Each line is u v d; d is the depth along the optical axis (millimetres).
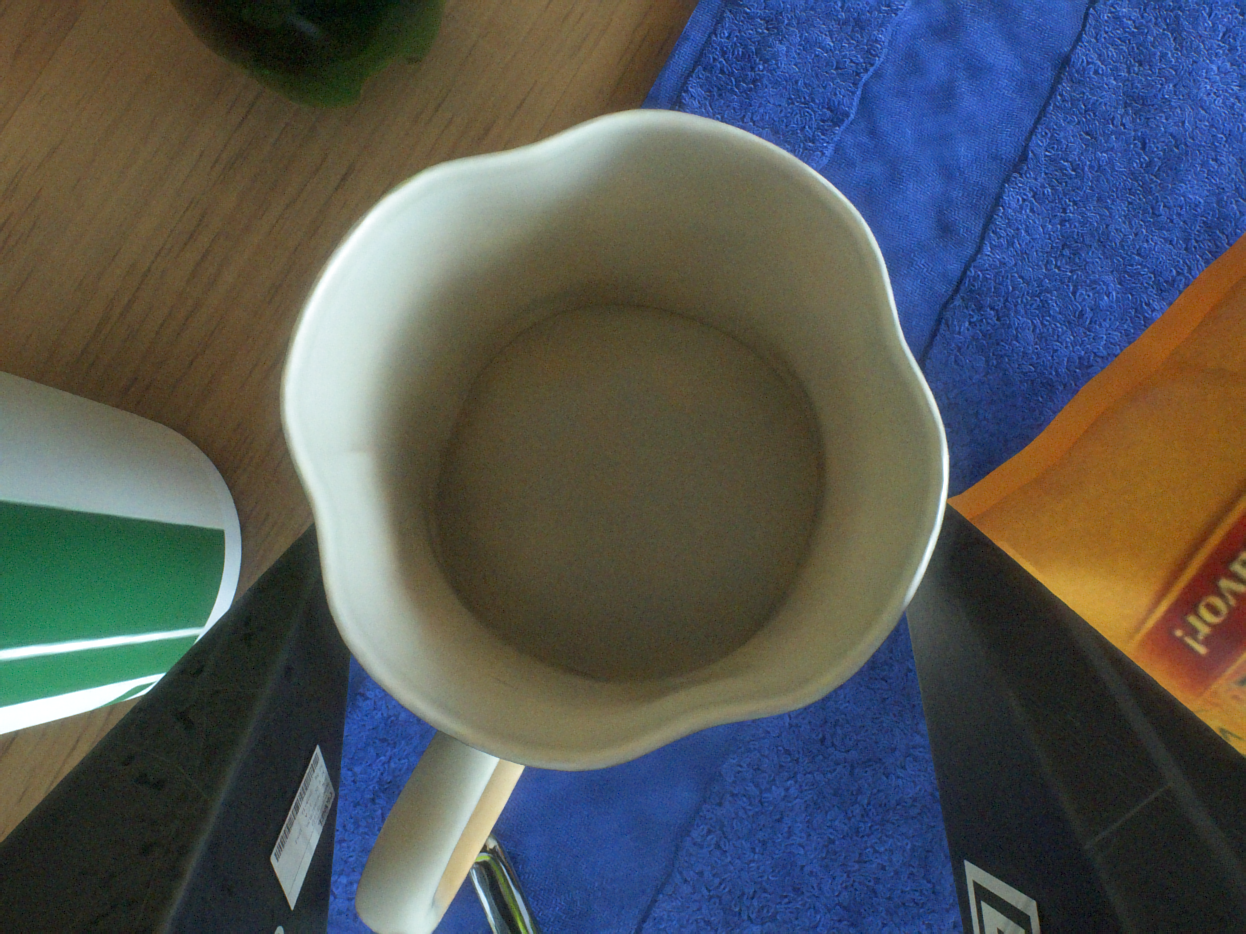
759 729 167
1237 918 52
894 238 179
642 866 165
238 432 184
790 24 187
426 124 192
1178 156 179
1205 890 53
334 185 191
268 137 193
